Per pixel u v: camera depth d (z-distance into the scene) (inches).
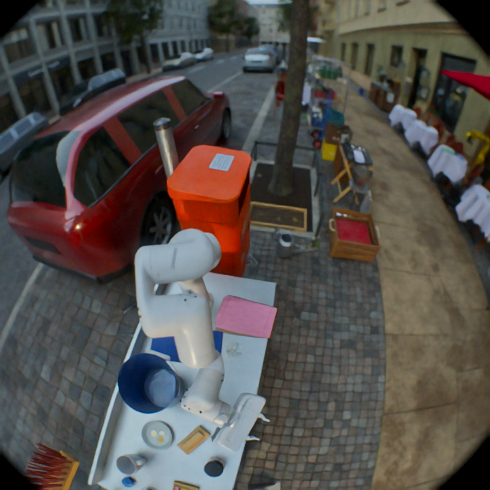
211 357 17.74
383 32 197.39
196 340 16.34
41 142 47.75
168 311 15.59
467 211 78.28
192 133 94.70
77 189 48.47
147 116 68.39
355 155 87.28
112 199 55.63
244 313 36.47
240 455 22.32
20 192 51.38
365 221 88.57
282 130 87.90
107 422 22.47
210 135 115.04
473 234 86.84
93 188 51.27
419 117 163.32
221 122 130.62
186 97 90.64
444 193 105.69
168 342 33.89
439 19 78.07
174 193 35.66
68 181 46.73
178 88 84.95
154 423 25.02
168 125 33.85
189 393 18.99
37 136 52.27
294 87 71.12
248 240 58.31
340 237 83.20
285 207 103.02
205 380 20.27
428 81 135.28
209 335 17.12
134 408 21.31
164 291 40.18
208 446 23.30
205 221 39.72
